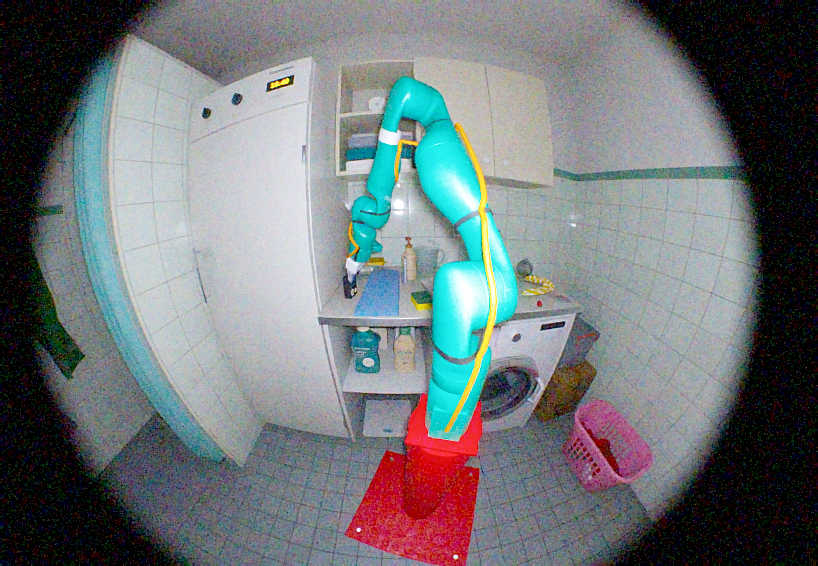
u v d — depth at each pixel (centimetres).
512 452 81.6
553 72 80.5
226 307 72.7
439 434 31.6
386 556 37.3
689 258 34.0
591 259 101.1
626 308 71.2
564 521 34.9
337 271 96.5
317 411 89.4
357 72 76.0
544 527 36.3
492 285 22.1
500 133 76.1
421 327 123.9
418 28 75.0
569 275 124.6
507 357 77.2
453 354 25.2
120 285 34.0
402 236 122.3
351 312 72.4
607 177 77.6
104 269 28.4
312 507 56.8
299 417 92.6
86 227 22.2
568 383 84.1
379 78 83.2
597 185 87.3
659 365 44.4
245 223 62.0
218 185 57.5
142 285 39.9
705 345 23.5
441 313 26.2
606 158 74.9
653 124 37.3
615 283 80.5
